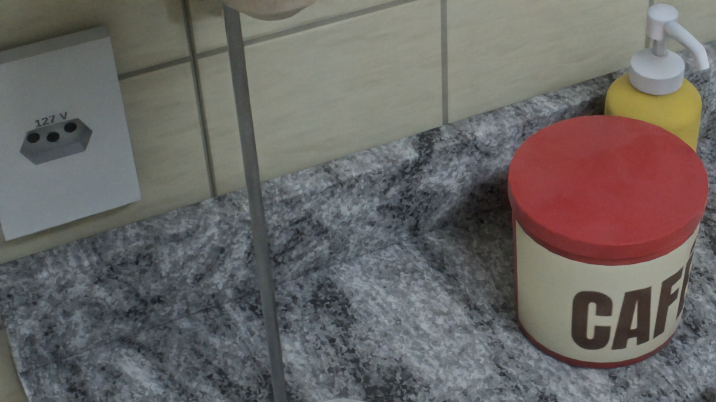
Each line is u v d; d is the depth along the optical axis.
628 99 0.903
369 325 0.892
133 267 0.841
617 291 0.830
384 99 0.898
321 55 0.852
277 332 0.786
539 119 0.949
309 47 0.844
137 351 0.863
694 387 0.872
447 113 0.933
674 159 0.860
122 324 0.862
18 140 0.762
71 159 0.786
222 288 0.888
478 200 0.964
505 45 0.925
